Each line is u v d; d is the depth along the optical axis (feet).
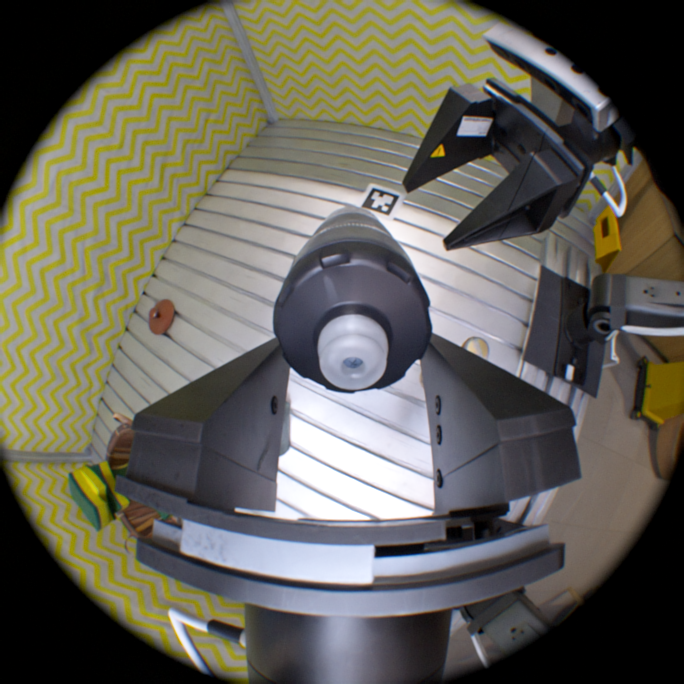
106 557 0.816
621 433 2.802
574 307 1.184
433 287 1.525
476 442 0.208
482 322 1.435
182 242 1.932
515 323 1.402
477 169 1.702
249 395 0.290
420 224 1.637
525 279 1.452
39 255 0.844
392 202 1.706
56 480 1.015
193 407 0.217
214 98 1.462
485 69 0.937
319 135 2.006
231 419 0.241
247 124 1.963
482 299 1.466
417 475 1.294
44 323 1.029
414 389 1.408
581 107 0.181
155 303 1.806
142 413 0.200
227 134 1.843
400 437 1.358
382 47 1.094
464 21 0.616
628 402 2.899
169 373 1.641
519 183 0.377
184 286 1.791
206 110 1.485
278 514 1.333
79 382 1.446
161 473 0.173
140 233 1.605
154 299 1.866
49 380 1.143
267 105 1.980
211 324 1.675
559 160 0.311
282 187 1.881
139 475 0.170
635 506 2.184
